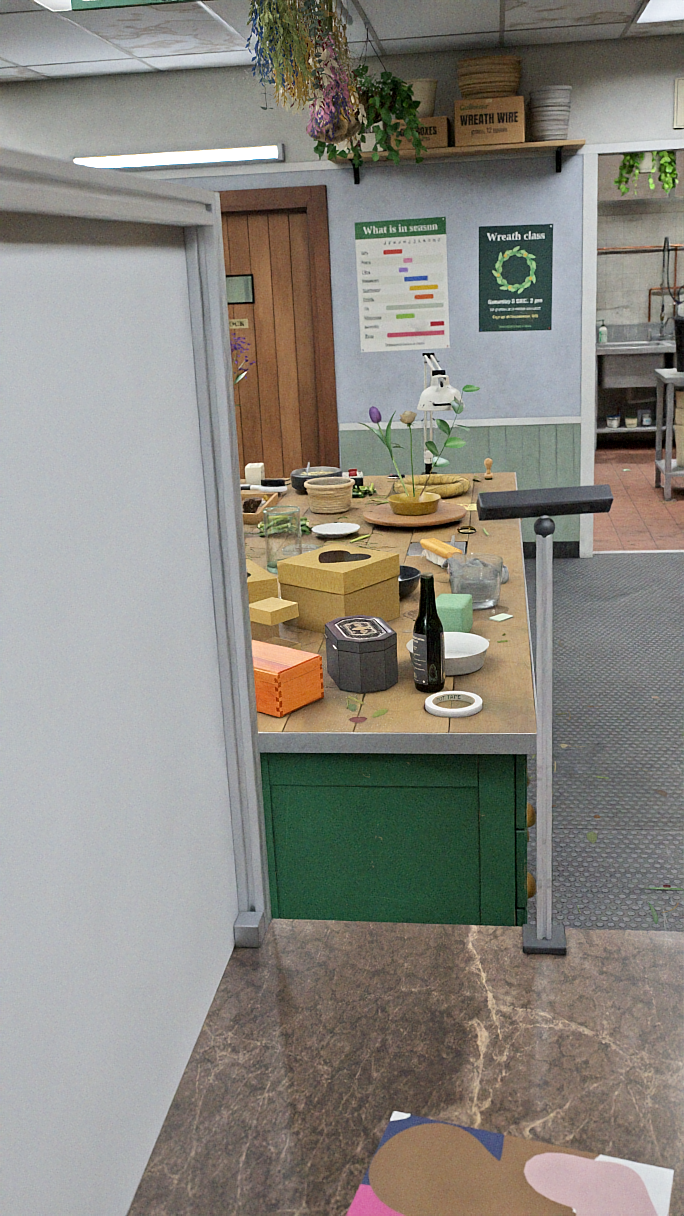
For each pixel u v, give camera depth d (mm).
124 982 1220
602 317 10621
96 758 1143
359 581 2618
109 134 6475
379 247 6464
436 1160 1274
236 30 5368
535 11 5269
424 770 2138
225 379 1504
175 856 1406
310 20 3485
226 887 1653
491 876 2182
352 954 1663
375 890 2225
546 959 1629
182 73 6339
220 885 1619
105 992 1164
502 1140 1298
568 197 6274
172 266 1410
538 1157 1271
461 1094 1374
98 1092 1142
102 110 6443
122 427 1226
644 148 6155
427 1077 1406
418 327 6560
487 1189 1231
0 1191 925
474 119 5955
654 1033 1465
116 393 1208
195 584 1502
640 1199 1208
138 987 1265
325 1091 1390
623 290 10533
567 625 5587
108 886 1174
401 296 6524
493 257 6406
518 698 2214
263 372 6814
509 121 5935
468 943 1676
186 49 5769
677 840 3511
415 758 2134
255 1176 1265
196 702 1503
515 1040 1464
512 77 5927
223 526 1568
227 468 1535
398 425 6723
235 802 1673
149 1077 1301
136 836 1262
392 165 6338
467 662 2340
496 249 6392
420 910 2225
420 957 1648
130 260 1255
